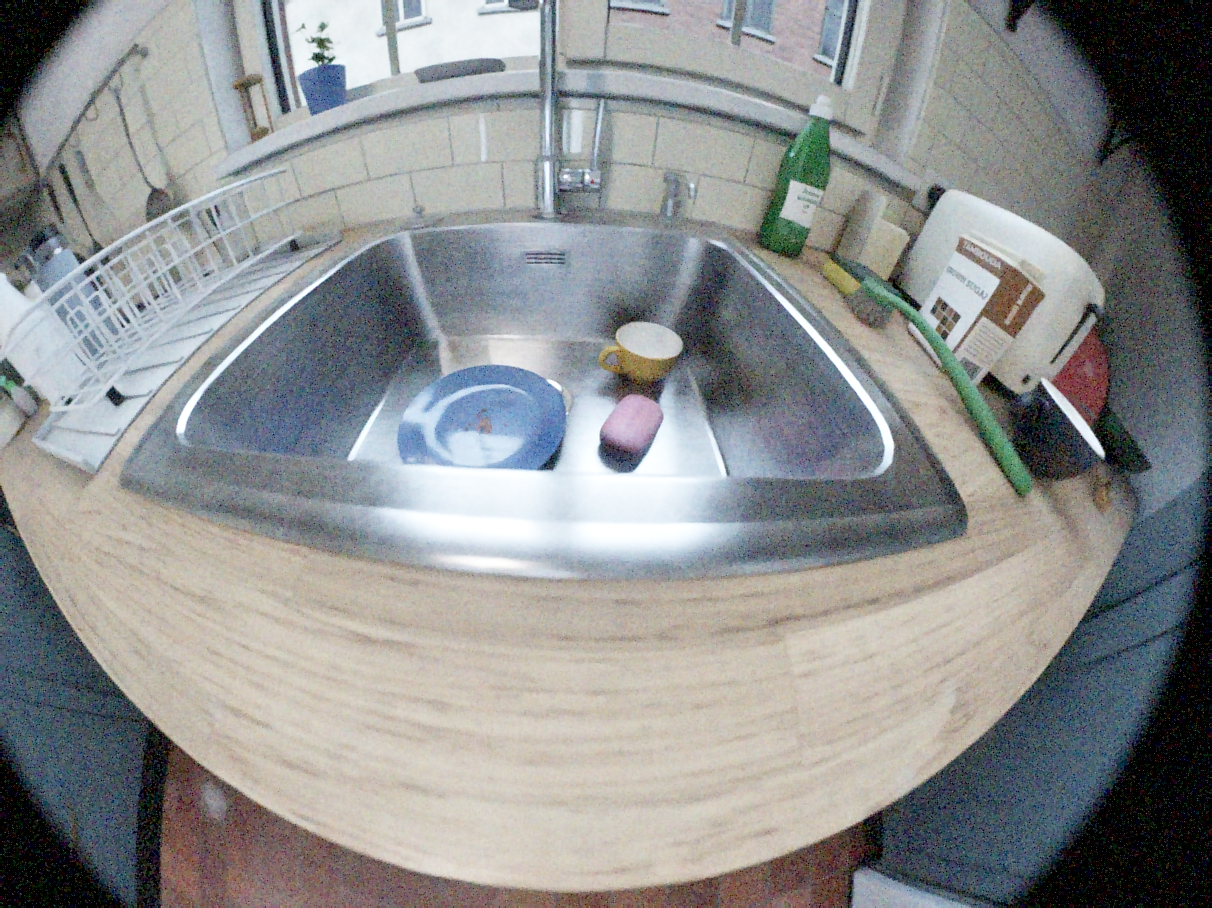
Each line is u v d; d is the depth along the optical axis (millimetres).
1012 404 120
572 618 82
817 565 90
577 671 73
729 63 259
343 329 298
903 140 238
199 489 94
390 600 82
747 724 61
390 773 51
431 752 56
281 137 255
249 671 59
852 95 239
